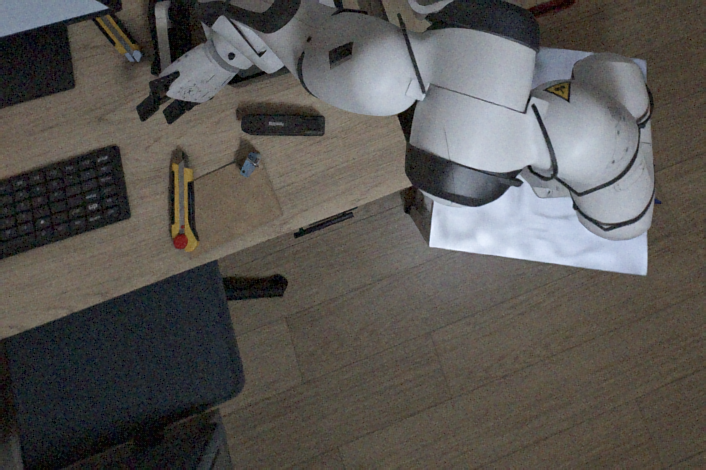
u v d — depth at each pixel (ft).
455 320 5.390
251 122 3.353
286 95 3.572
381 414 5.157
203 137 3.488
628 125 1.978
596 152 1.762
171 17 3.528
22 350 3.888
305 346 5.303
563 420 5.171
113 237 3.314
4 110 3.511
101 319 3.982
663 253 5.597
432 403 5.190
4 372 4.961
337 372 5.247
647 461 5.092
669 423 5.180
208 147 3.471
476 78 1.736
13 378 3.880
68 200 3.303
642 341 5.370
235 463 5.028
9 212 3.278
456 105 1.733
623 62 2.553
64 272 3.255
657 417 5.192
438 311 5.410
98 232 3.320
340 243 5.566
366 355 5.291
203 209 3.355
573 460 5.083
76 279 3.246
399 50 1.804
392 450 5.079
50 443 3.737
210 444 3.272
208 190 3.386
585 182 2.128
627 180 2.223
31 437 3.755
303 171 3.441
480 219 3.512
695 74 6.123
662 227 5.667
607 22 6.273
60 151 3.447
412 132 1.853
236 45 2.682
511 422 5.159
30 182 3.328
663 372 5.298
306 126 3.353
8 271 3.251
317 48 1.963
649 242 5.624
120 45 3.583
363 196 3.407
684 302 5.474
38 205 3.292
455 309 5.418
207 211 3.352
